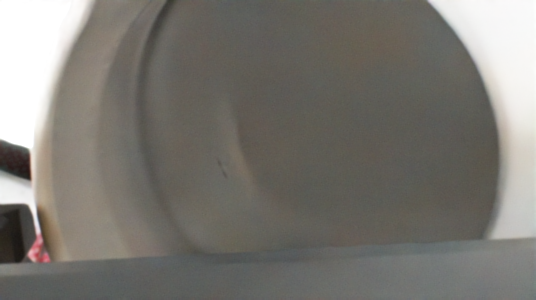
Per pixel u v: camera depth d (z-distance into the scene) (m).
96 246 0.130
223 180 0.201
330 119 0.197
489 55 0.104
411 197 0.195
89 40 0.118
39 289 0.065
